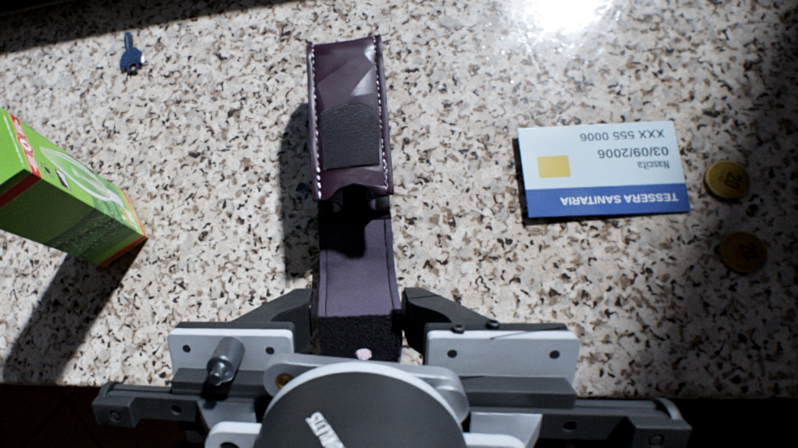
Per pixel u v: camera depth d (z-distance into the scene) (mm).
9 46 338
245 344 135
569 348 117
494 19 256
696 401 499
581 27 243
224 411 129
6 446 1100
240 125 278
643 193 218
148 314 266
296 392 103
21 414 1108
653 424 106
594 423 113
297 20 285
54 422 1084
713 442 455
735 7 227
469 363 124
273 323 141
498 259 229
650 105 227
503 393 117
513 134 240
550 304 220
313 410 91
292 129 270
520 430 110
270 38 286
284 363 114
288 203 261
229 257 262
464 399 104
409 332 181
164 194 280
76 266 284
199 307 260
